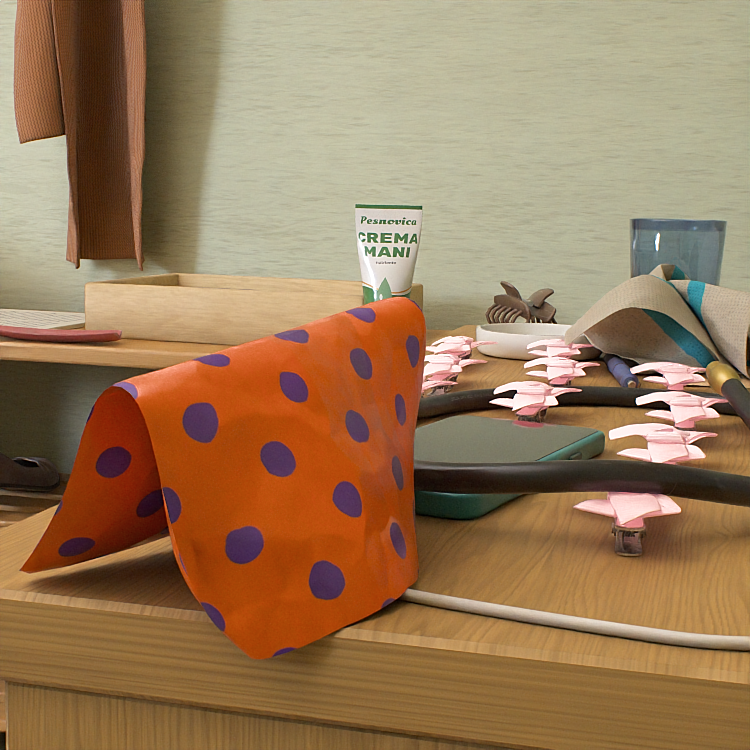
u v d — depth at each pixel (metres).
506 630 0.333
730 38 1.372
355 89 1.487
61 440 1.645
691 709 0.309
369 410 0.367
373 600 0.340
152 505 0.360
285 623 0.328
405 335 0.400
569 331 0.833
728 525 0.446
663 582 0.377
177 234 1.568
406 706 0.328
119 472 0.343
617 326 0.856
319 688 0.334
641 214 1.419
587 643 0.324
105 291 1.319
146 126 1.561
